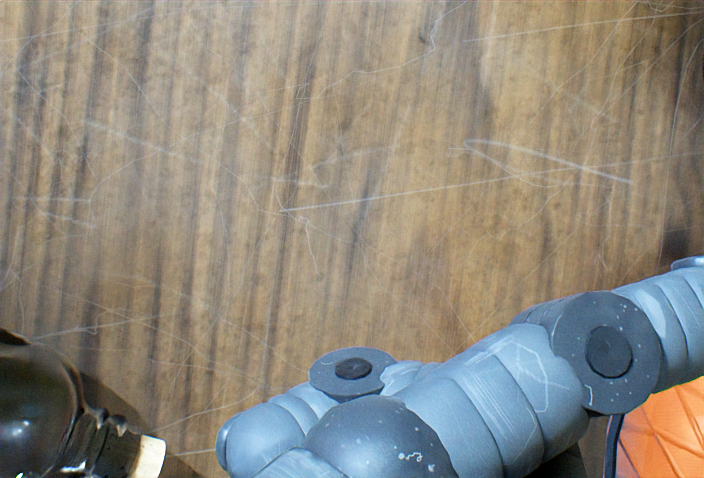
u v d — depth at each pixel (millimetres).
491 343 218
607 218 477
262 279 455
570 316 219
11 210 434
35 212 436
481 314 474
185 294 451
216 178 446
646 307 225
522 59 460
